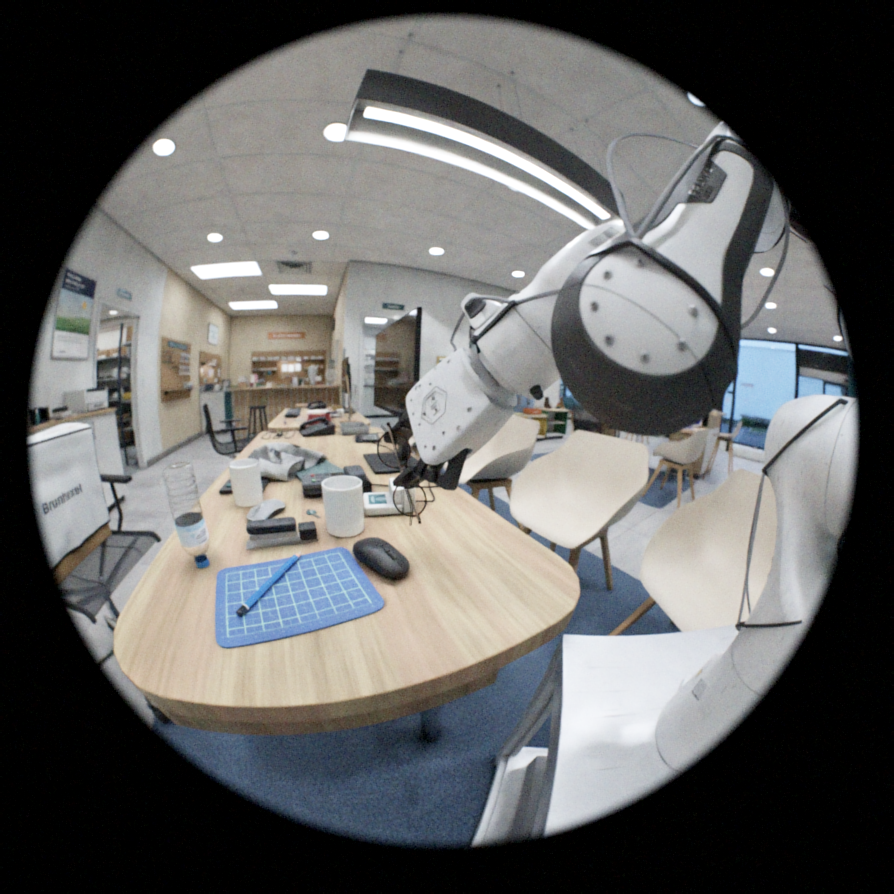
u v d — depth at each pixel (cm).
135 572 82.6
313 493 65.5
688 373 8.0
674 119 53.2
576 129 100.0
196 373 408.5
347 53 44.9
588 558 154.6
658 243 8.4
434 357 448.2
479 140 72.7
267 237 252.0
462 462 28.8
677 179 6.8
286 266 351.4
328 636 26.5
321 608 30.7
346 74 61.5
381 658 24.5
